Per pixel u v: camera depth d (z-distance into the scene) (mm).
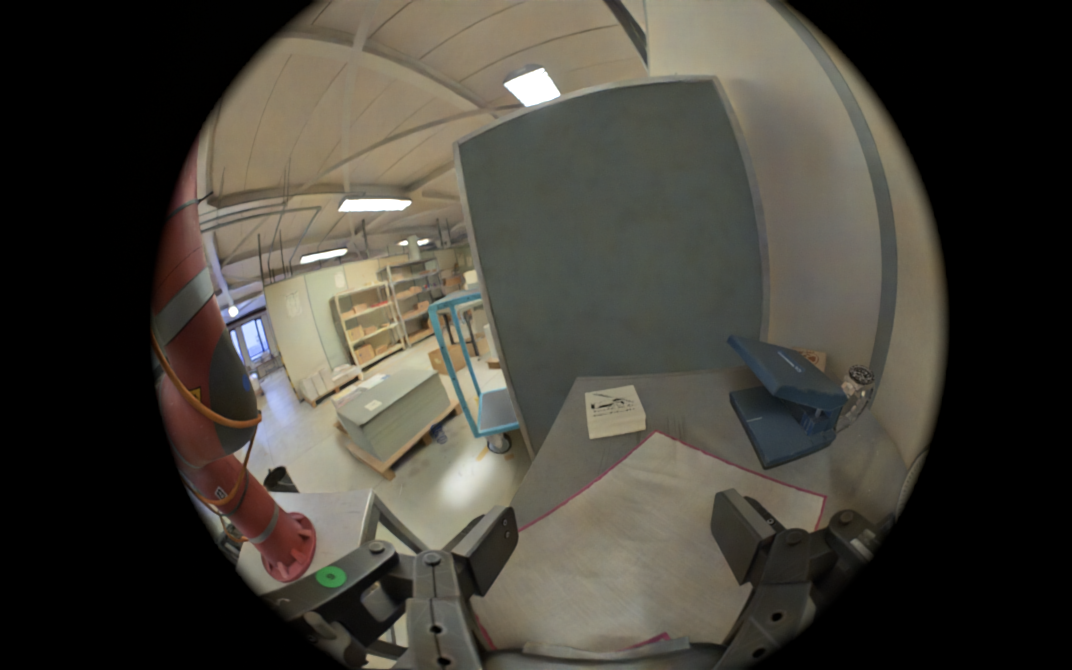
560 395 658
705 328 474
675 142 371
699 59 290
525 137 469
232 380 91
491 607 85
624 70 1498
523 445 1482
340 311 3239
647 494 169
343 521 241
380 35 475
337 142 1425
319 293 3128
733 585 59
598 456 233
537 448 763
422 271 5656
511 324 638
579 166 458
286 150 956
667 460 199
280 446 1374
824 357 194
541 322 607
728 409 236
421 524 884
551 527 158
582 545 136
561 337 601
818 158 136
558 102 412
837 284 178
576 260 529
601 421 247
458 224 6909
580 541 140
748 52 123
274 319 2241
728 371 309
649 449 221
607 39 1037
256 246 2027
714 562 85
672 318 495
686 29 225
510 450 1451
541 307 594
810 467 107
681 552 105
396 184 3164
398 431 1399
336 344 3429
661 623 55
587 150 440
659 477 183
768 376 138
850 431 99
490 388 2366
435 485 1179
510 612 82
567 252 530
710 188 380
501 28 834
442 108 1738
